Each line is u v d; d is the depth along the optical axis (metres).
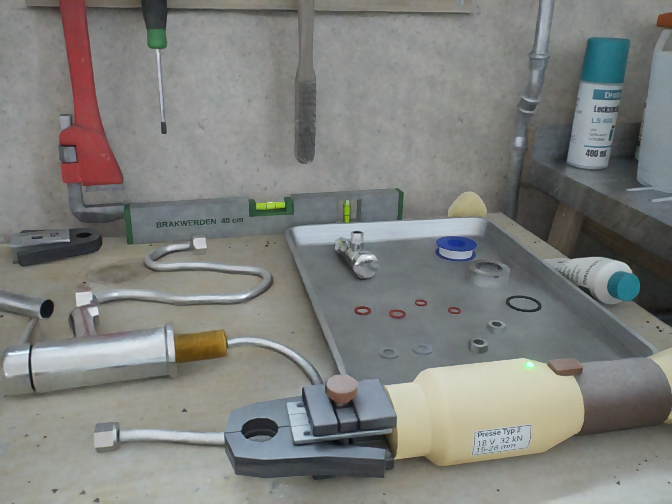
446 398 0.454
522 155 1.039
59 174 0.929
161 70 0.849
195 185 0.983
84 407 0.543
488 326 0.669
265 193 1.015
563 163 1.063
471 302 0.732
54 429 0.515
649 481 0.476
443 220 0.917
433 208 1.097
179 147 0.956
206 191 0.991
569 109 1.089
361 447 0.439
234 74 0.935
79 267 0.807
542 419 0.461
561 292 0.734
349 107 0.995
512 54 1.027
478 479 0.474
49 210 0.945
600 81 0.979
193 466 0.480
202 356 0.578
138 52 0.893
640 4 1.048
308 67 0.900
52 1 0.828
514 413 0.458
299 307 0.720
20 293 0.688
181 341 0.574
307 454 0.432
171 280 0.778
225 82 0.937
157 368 0.561
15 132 0.894
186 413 0.538
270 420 0.466
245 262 0.833
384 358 0.618
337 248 0.834
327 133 1.002
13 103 0.880
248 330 0.670
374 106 1.004
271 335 0.661
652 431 0.530
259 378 0.589
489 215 1.028
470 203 0.962
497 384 0.466
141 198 0.971
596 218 0.914
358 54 0.968
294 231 0.872
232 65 0.930
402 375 0.591
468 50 1.007
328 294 0.743
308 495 0.455
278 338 0.656
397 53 0.982
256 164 0.994
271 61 0.941
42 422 0.523
